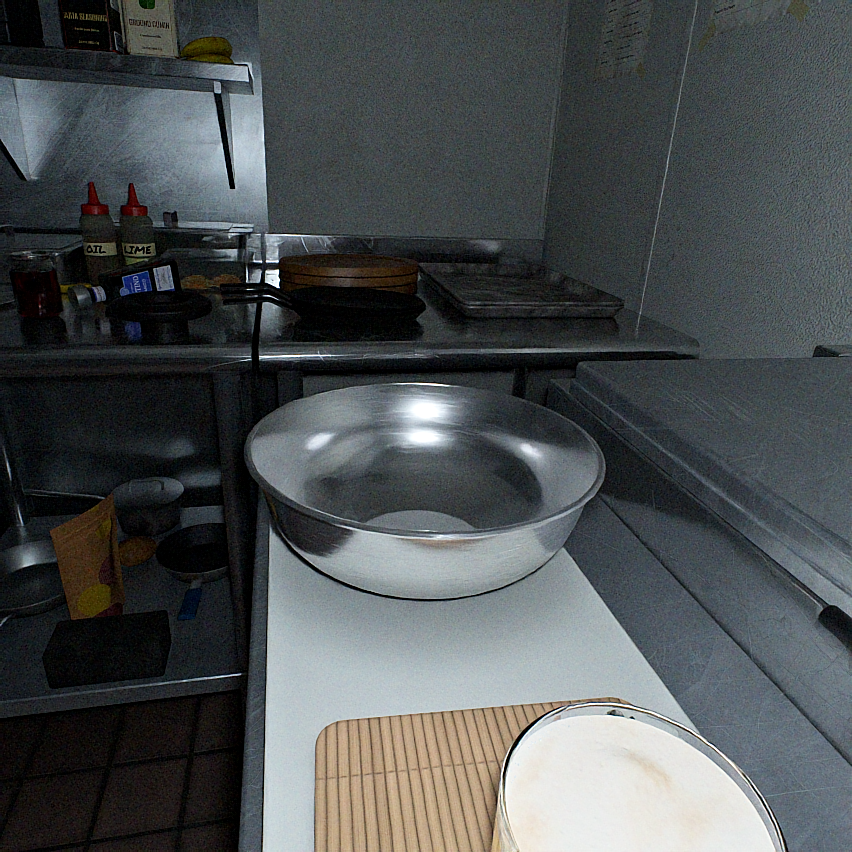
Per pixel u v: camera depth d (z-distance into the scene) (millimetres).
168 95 1432
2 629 1293
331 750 321
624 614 458
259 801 312
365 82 1508
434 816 292
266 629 425
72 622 1209
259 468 451
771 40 915
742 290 992
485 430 575
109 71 1150
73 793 1238
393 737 330
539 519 366
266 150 1520
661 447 523
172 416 1723
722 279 1037
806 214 866
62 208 1475
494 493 550
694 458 482
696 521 477
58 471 1716
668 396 577
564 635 416
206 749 1343
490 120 1601
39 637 1277
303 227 1607
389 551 363
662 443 523
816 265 853
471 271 1569
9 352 863
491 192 1671
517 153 1646
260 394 1751
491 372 1877
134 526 1601
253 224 1576
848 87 795
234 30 1411
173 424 1733
